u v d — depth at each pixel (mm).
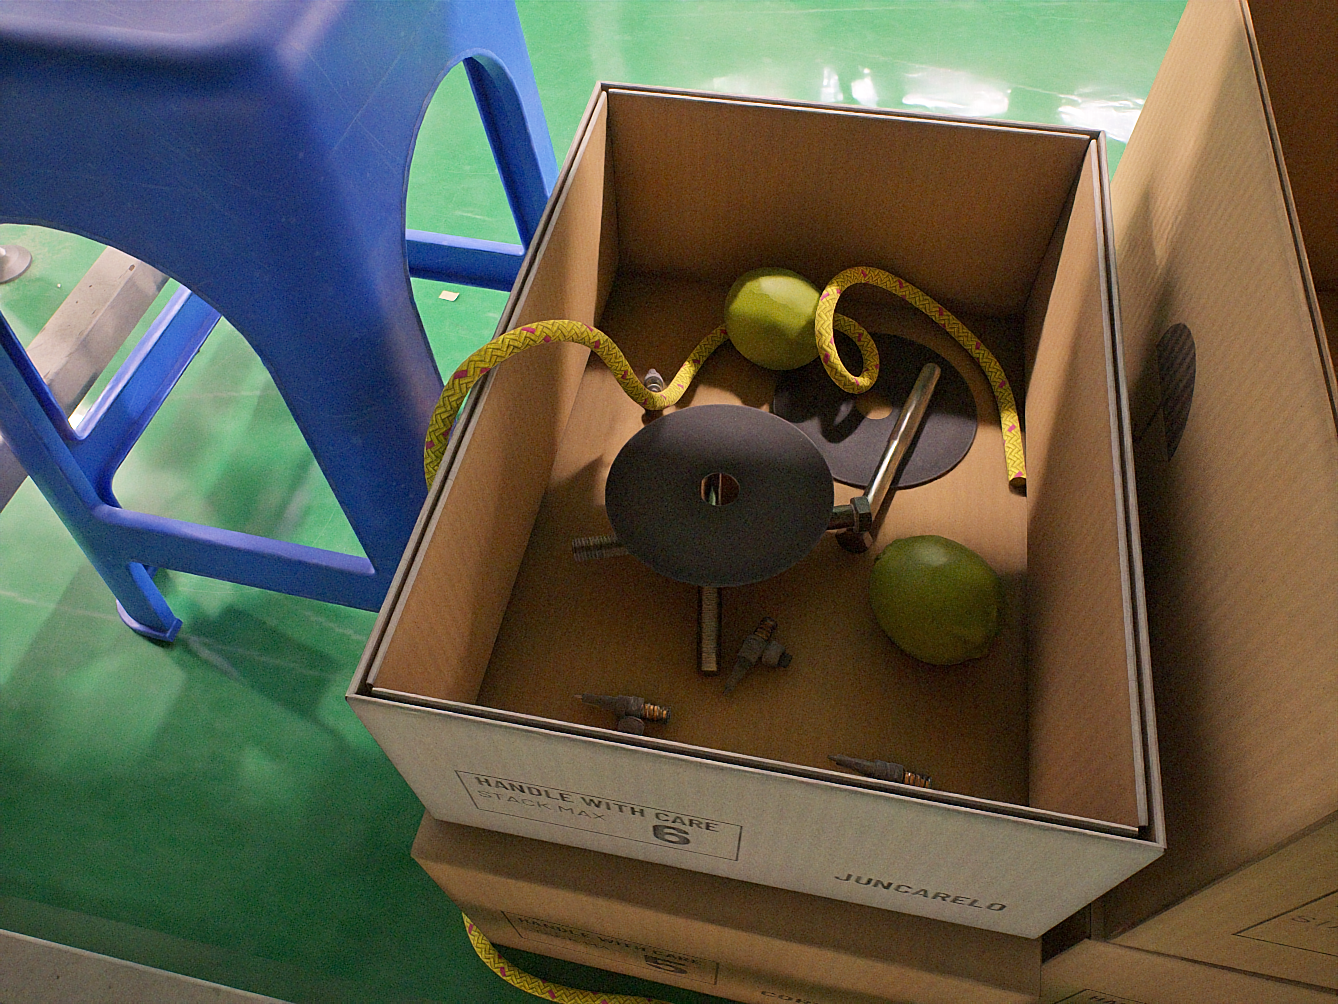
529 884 459
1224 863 328
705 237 631
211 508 851
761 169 580
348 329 467
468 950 645
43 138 401
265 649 773
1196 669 372
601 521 560
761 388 613
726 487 571
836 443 584
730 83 1192
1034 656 478
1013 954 431
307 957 645
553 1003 626
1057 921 402
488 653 492
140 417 761
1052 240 574
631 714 483
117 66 374
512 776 386
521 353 470
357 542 828
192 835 691
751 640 503
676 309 654
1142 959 433
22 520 848
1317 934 354
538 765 367
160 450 889
